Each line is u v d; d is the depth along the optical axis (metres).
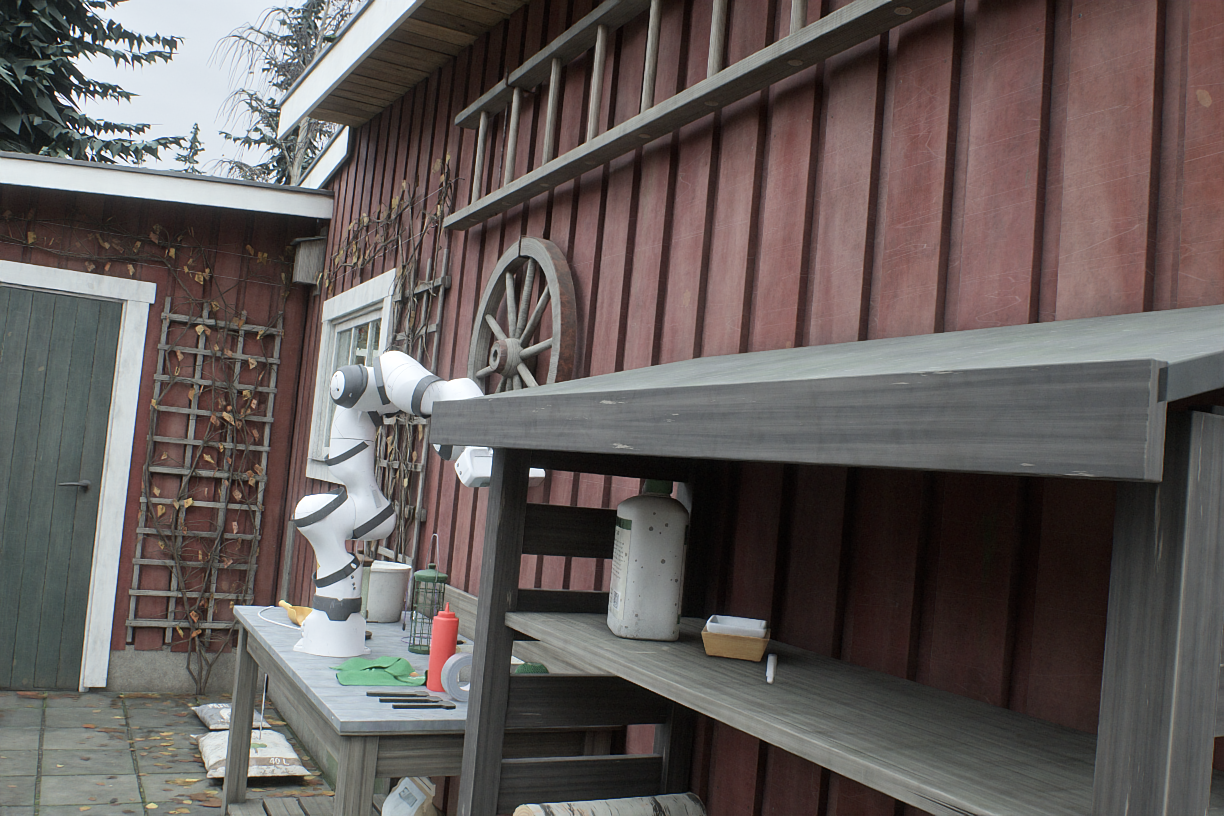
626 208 2.506
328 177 5.574
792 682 1.398
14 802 3.631
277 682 2.708
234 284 5.658
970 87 1.577
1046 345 0.952
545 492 2.753
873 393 0.853
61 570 5.258
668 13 2.430
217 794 3.973
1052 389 0.696
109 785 3.933
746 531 1.932
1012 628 1.391
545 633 1.668
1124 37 1.317
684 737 1.979
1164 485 0.729
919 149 1.634
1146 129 1.275
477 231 3.437
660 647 1.593
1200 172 1.205
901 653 1.548
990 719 1.261
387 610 3.173
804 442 0.925
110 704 5.109
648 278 2.372
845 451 0.875
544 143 2.806
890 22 1.654
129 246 5.422
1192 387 0.650
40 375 5.225
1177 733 0.704
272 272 5.751
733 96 2.042
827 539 1.727
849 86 1.806
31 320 5.209
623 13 2.502
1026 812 0.874
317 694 2.161
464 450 2.155
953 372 0.778
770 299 1.947
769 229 1.975
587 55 2.821
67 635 5.266
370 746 2.007
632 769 1.950
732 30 2.206
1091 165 1.343
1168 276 1.250
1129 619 0.741
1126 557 0.749
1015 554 1.394
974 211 1.519
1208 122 1.201
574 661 2.422
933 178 1.599
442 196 3.826
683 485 2.025
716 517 2.022
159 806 3.771
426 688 2.325
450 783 3.104
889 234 1.675
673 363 2.029
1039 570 1.348
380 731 2.006
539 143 3.049
